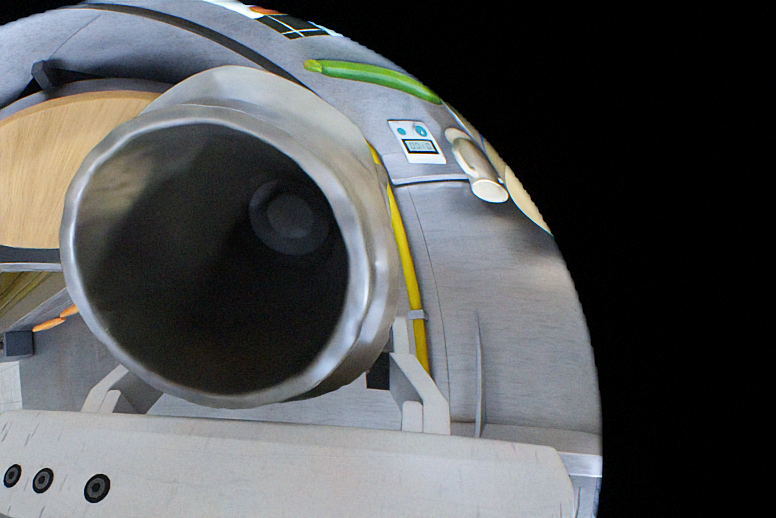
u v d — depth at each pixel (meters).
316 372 0.077
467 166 0.245
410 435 0.073
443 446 0.068
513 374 0.385
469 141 0.218
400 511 0.066
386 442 0.075
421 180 0.409
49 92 0.295
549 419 0.328
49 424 0.126
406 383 0.090
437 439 0.069
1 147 0.350
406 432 0.075
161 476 0.097
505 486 0.055
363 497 0.072
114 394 0.131
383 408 0.607
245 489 0.085
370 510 0.070
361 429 0.080
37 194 0.515
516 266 0.320
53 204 0.566
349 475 0.075
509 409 0.402
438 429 0.077
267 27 0.163
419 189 0.429
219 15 0.151
